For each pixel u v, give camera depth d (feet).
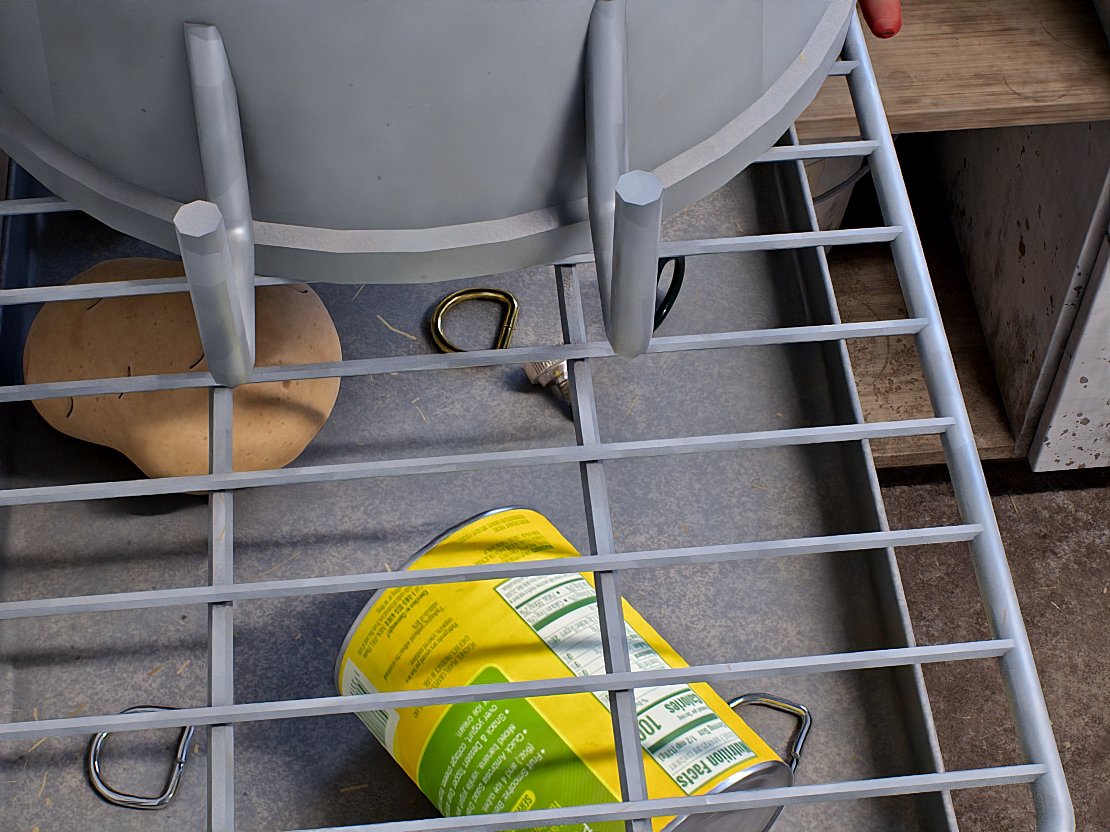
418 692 1.363
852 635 1.919
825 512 2.004
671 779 1.557
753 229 2.229
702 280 2.184
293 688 1.881
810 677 1.892
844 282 5.382
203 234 1.284
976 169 5.224
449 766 1.634
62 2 1.472
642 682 1.372
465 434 2.058
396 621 1.667
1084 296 4.546
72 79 1.531
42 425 2.061
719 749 1.587
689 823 1.562
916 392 5.162
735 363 2.116
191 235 1.284
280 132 1.482
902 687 1.845
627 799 1.334
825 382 2.086
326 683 1.884
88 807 1.806
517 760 1.593
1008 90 4.065
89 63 1.503
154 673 1.889
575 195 1.568
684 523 1.995
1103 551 5.292
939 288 5.372
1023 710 1.360
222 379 1.413
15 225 2.137
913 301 1.577
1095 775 4.901
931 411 5.126
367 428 2.062
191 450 1.878
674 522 1.995
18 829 1.792
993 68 4.103
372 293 2.170
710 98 1.582
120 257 2.198
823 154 1.673
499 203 1.547
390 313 2.153
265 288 1.900
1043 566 5.263
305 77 1.439
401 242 1.549
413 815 1.804
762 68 1.618
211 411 1.525
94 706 1.867
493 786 1.604
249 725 1.857
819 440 1.498
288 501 2.007
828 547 1.439
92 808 1.805
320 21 1.398
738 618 1.930
